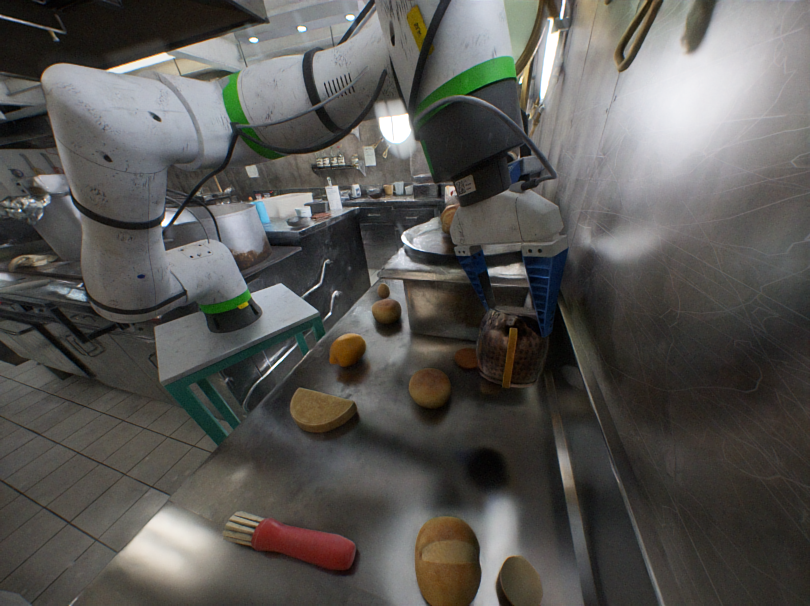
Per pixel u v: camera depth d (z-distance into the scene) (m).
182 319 0.834
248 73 0.368
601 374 0.352
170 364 0.639
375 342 0.675
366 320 0.770
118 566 0.317
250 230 1.197
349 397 0.523
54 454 1.430
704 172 0.210
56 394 1.840
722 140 0.196
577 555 0.298
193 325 0.796
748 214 0.170
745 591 0.146
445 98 0.197
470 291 0.567
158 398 1.518
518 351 0.307
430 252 0.627
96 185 0.337
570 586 0.278
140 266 0.463
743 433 0.158
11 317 1.523
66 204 1.457
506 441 0.423
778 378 0.143
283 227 1.540
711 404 0.182
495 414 0.467
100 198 0.351
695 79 0.232
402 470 0.395
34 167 4.629
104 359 1.418
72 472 1.334
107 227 0.389
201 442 1.438
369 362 0.610
